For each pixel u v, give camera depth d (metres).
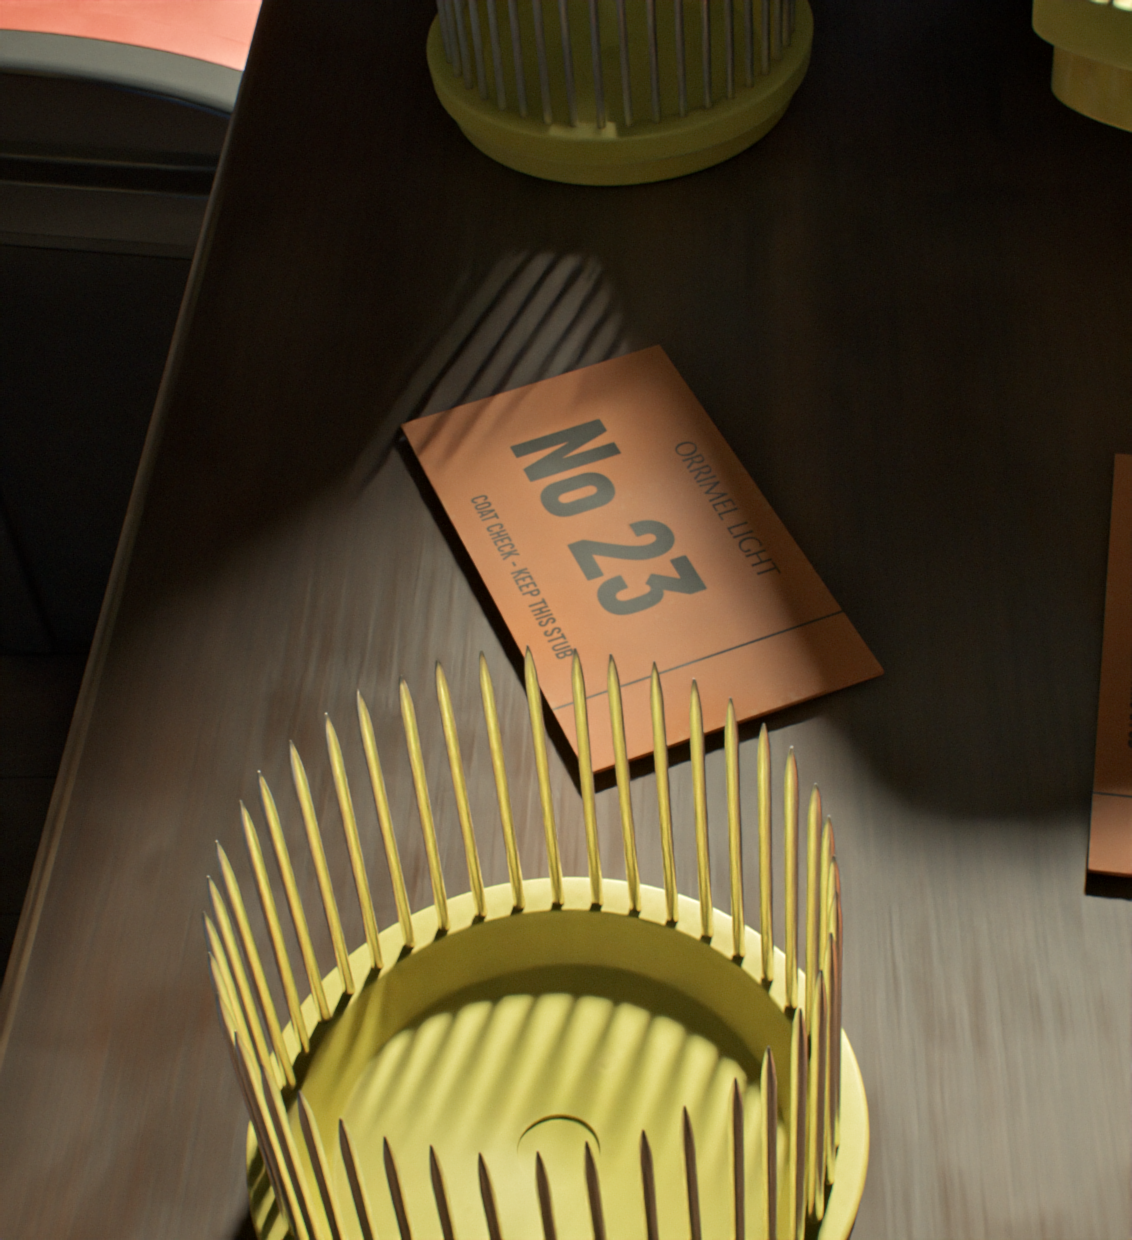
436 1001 0.321
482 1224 0.297
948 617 0.375
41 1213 0.311
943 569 0.383
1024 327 0.425
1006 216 0.449
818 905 0.285
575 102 0.454
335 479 0.411
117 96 1.307
